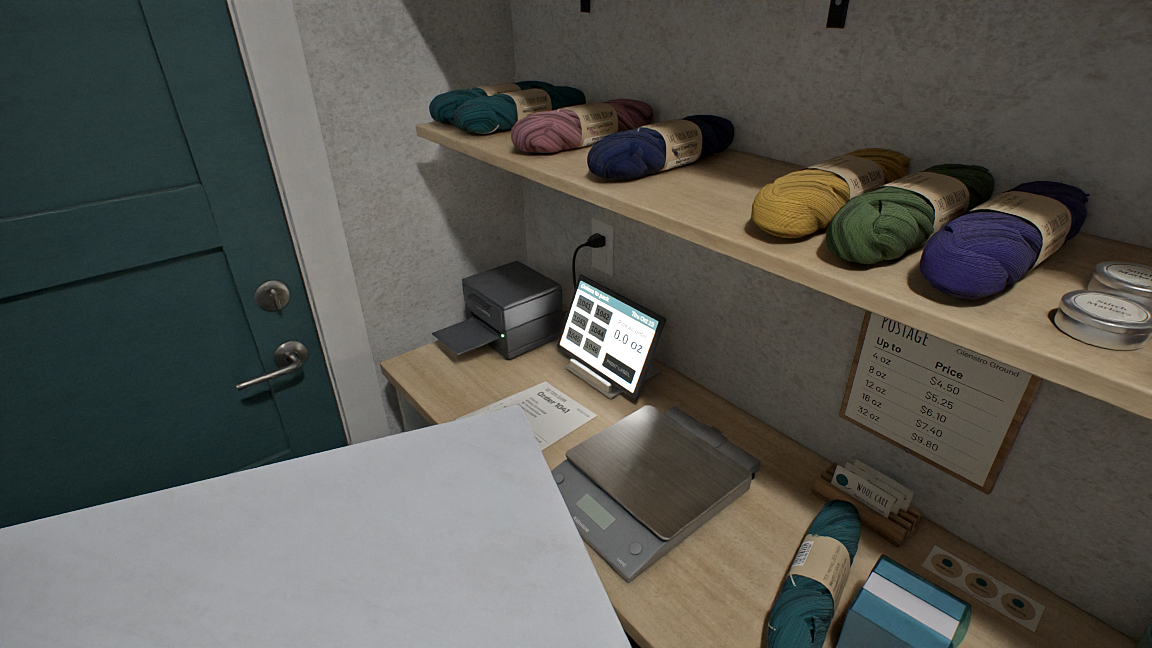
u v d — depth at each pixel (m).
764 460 1.019
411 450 0.502
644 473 0.938
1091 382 0.431
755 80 0.892
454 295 1.468
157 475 1.196
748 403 1.124
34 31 0.854
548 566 0.405
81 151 0.936
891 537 0.867
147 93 0.960
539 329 1.304
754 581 0.819
